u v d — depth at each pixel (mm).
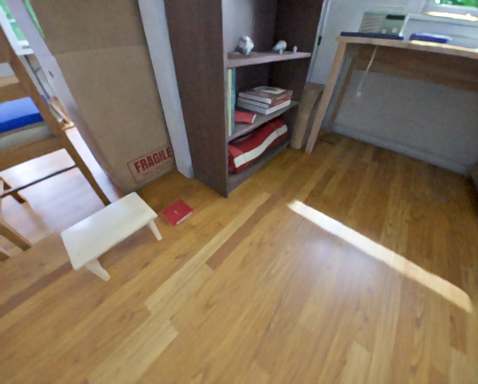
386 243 785
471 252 736
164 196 1013
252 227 856
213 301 616
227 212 926
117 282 657
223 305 607
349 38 861
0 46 440
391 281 658
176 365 486
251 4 835
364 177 1157
